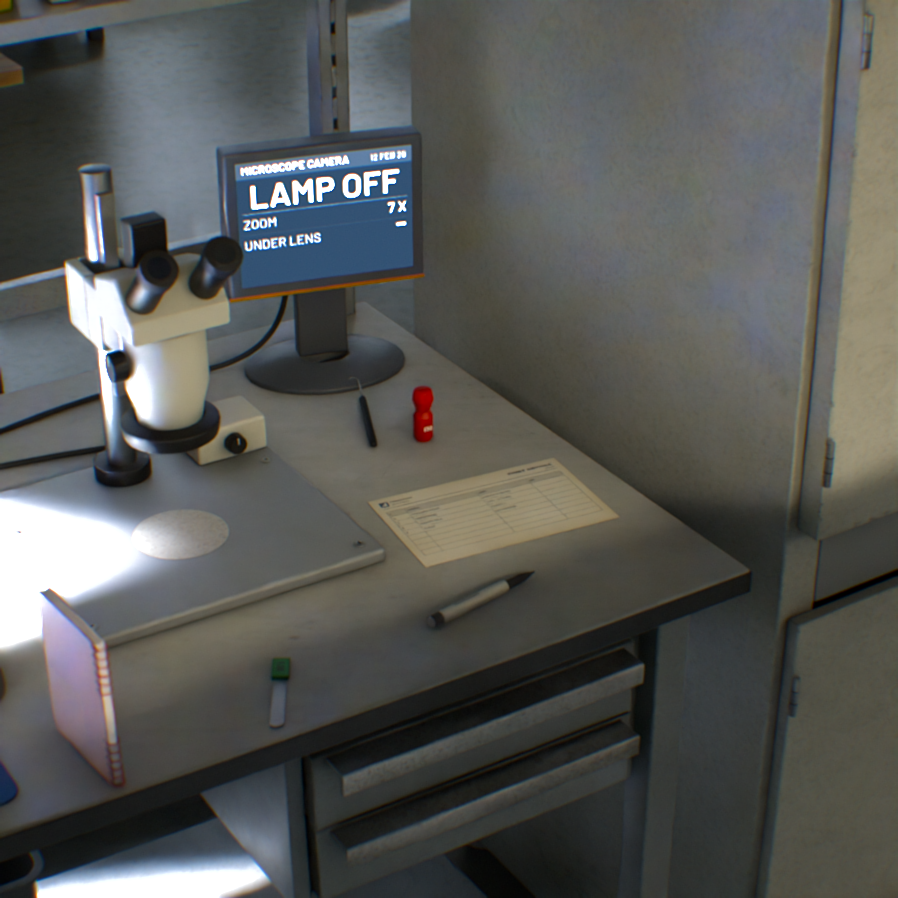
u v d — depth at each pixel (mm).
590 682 1805
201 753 1567
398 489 1962
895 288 1763
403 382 2182
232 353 2252
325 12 2146
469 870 2756
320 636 1723
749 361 1854
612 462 2121
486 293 2263
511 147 2126
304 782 1739
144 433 1756
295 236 2099
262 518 1879
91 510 1893
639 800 1985
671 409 1993
